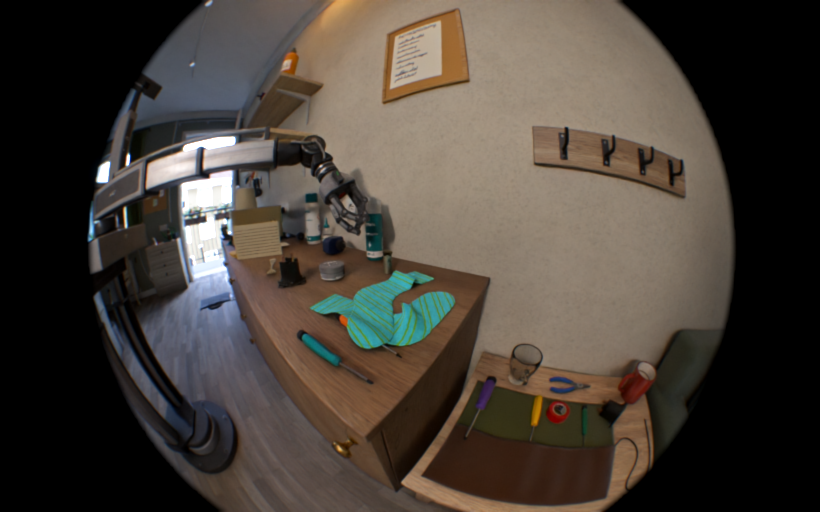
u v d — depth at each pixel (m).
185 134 1.177
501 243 0.446
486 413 0.305
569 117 0.279
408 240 0.599
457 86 0.403
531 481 0.117
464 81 0.383
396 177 0.575
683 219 0.128
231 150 0.293
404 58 0.446
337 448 0.150
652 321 0.211
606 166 0.250
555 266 0.379
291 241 0.847
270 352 0.365
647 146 0.162
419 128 0.496
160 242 1.184
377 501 0.285
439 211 0.521
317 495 0.251
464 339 0.372
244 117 1.984
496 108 0.370
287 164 0.406
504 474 0.153
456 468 0.185
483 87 0.369
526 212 0.397
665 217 0.174
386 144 0.570
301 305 0.312
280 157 0.374
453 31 0.335
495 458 0.194
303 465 0.378
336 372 0.181
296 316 0.277
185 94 0.664
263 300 0.310
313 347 0.202
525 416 0.274
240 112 1.413
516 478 0.133
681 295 0.139
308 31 0.728
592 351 0.331
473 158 0.438
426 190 0.529
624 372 0.257
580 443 0.149
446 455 0.216
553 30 0.188
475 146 0.427
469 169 0.450
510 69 0.313
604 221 0.291
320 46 0.670
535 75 0.286
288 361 0.182
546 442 0.193
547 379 0.360
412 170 0.540
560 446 0.169
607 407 0.175
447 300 0.349
